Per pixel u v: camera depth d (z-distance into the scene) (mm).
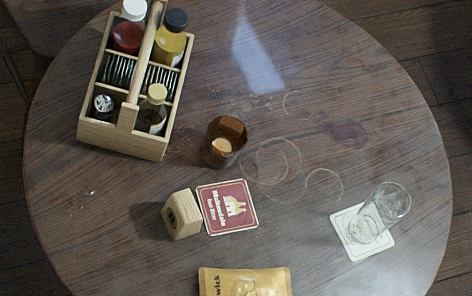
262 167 1695
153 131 1588
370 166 1749
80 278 1532
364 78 1829
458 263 2552
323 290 1623
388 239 1692
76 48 1708
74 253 1547
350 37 1863
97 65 1607
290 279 1617
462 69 2831
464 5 2937
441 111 2749
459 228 2598
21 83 2284
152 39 1565
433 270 1689
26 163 1594
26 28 2025
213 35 1789
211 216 1628
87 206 1587
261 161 1700
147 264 1568
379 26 2827
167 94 1624
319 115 1770
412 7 2886
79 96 1669
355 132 1772
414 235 1710
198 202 1637
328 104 1785
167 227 1600
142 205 1610
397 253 1686
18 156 2386
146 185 1628
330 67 1821
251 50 1795
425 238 1712
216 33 1793
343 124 1774
